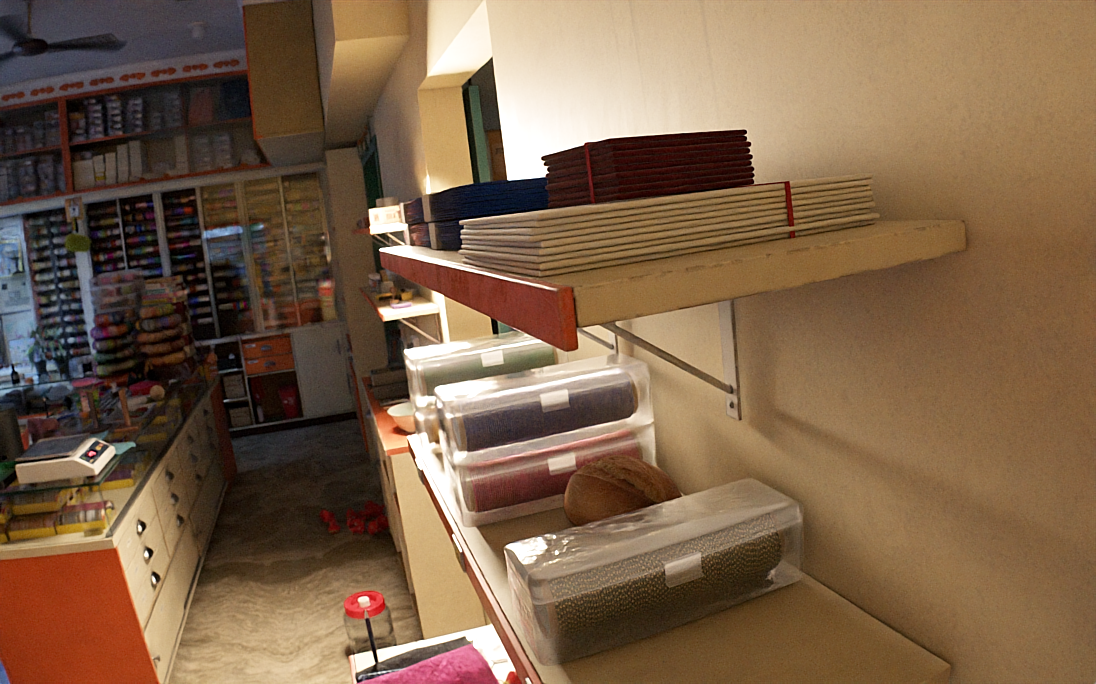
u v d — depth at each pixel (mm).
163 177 5458
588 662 522
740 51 609
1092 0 283
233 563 3455
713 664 491
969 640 405
